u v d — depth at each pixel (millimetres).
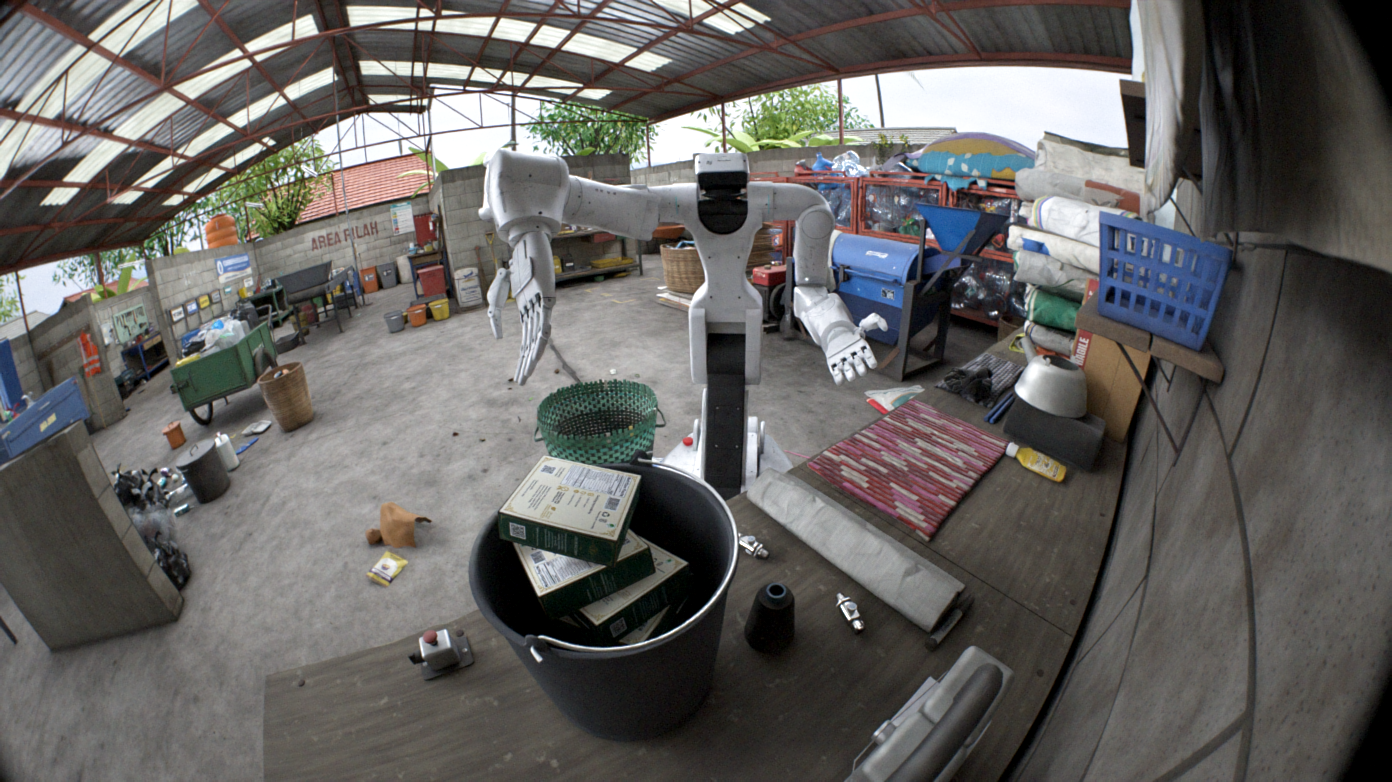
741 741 446
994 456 930
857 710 461
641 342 3853
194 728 589
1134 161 511
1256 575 82
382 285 9267
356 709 441
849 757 401
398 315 4920
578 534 416
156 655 749
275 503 1820
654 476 569
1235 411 191
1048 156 1200
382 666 522
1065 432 866
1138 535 434
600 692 365
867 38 4007
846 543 685
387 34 4201
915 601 559
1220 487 185
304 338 5461
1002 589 588
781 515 791
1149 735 111
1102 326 387
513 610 492
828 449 1036
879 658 530
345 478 2075
